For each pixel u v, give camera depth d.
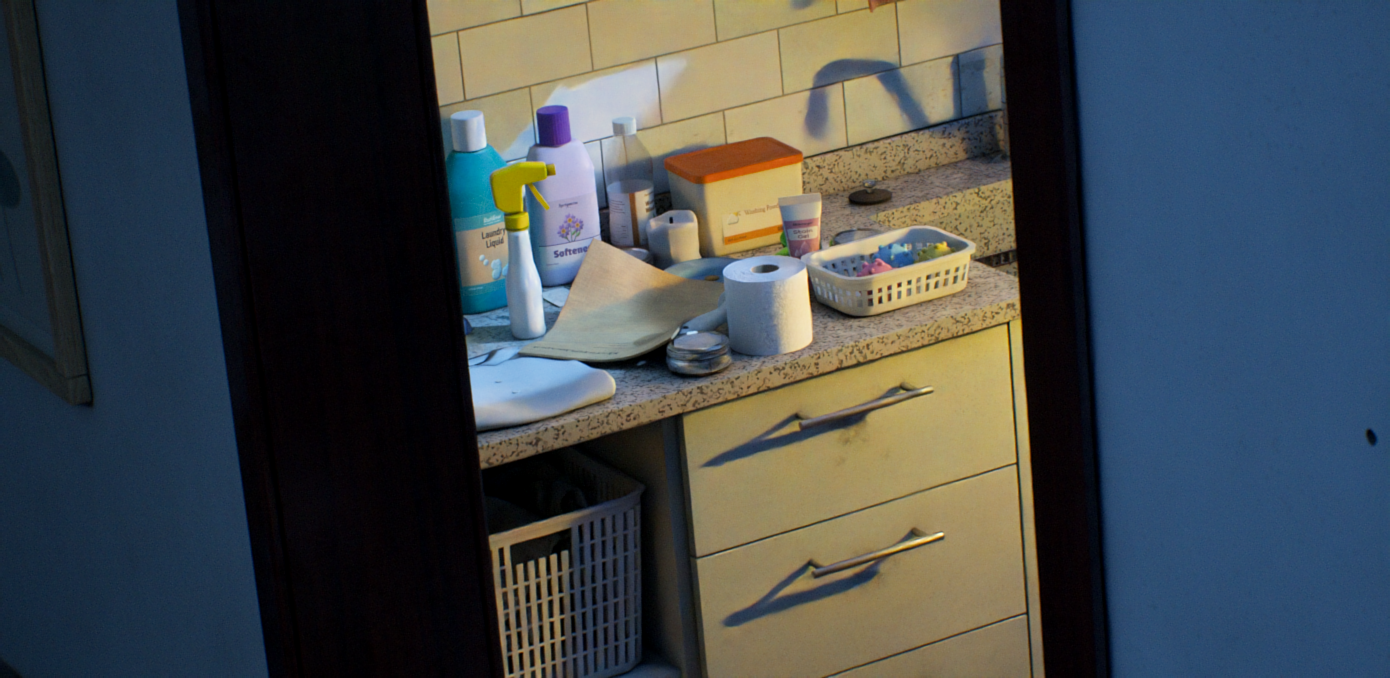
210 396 3.054
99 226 3.198
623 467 4.991
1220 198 1.768
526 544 4.971
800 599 5.008
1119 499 1.905
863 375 4.973
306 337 2.945
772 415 4.917
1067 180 1.860
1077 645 1.946
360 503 3.003
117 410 3.271
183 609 3.242
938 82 5.619
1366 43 1.644
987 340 5.058
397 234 2.963
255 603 3.077
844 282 4.993
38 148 3.241
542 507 5.049
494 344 5.053
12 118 3.301
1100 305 1.879
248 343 2.921
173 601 3.260
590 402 4.787
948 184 5.552
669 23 5.370
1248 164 1.742
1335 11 1.658
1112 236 1.855
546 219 5.229
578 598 4.907
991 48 5.652
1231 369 1.793
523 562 4.935
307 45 2.886
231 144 2.878
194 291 3.029
